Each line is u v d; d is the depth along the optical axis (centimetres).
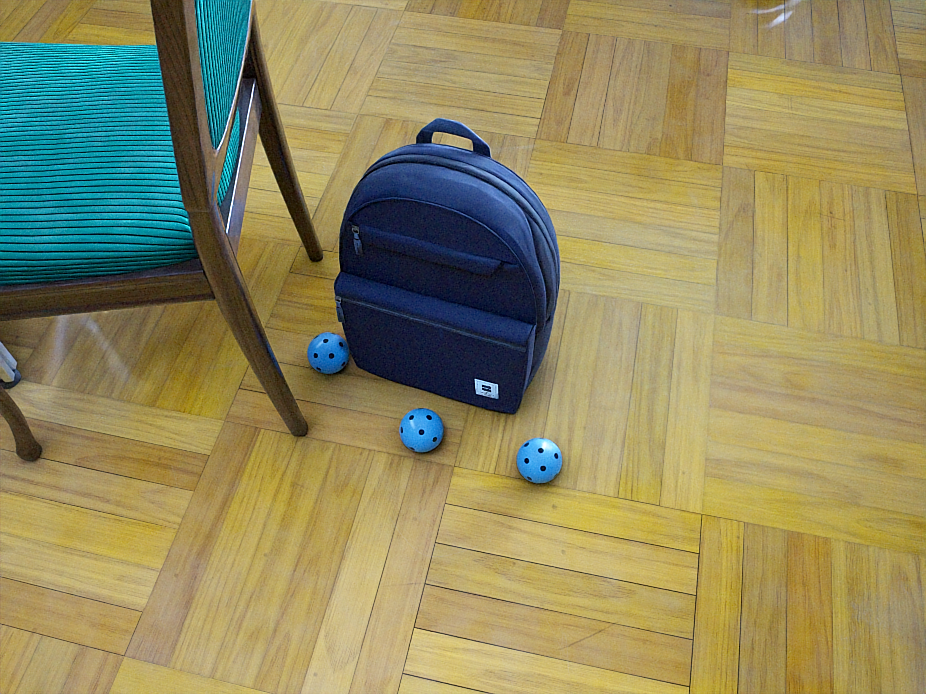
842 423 135.6
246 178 114.5
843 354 143.3
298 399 139.5
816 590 120.0
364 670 114.5
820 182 167.0
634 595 120.0
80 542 125.5
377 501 128.9
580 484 130.1
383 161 113.8
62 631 117.9
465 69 188.6
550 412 137.5
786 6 201.5
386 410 138.1
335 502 128.9
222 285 102.2
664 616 118.2
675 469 131.3
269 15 201.6
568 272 154.4
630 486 129.8
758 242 158.1
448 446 134.2
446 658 115.3
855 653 114.8
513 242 108.7
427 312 121.3
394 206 109.9
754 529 125.5
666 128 176.6
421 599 120.1
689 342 145.1
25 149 101.8
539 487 129.9
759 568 122.0
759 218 161.6
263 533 126.1
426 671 114.4
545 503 128.4
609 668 114.3
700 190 166.0
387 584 121.4
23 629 118.0
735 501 128.1
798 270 154.0
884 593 119.5
